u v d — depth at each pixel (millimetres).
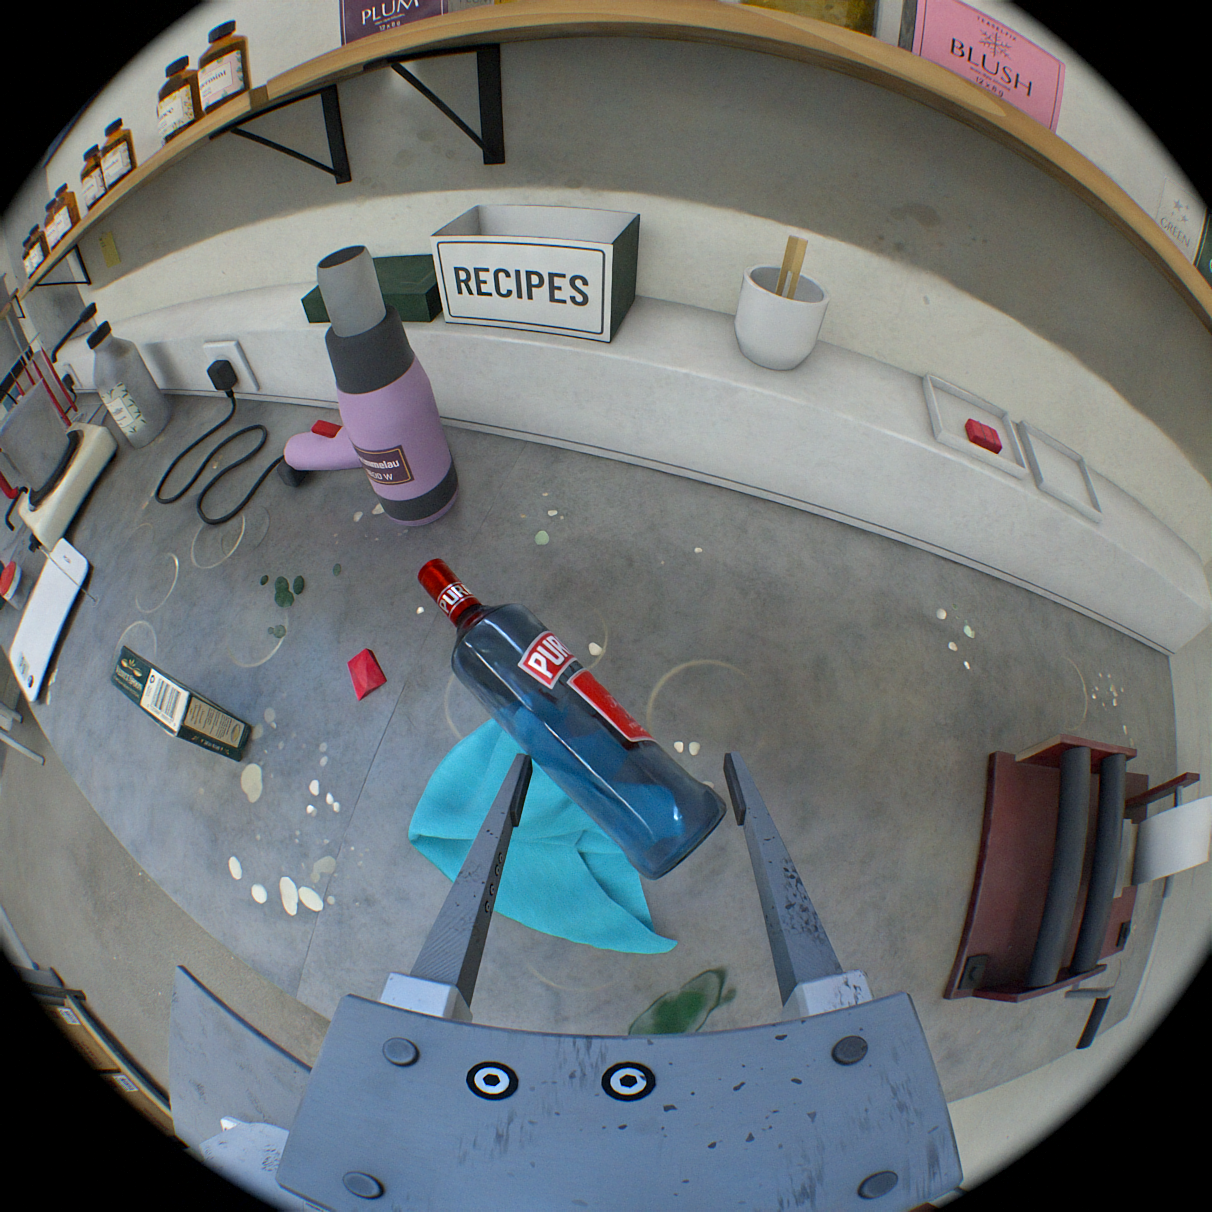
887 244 301
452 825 286
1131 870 205
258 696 349
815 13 106
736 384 362
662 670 375
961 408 368
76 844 832
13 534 418
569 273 332
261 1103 141
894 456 362
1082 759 252
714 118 258
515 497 452
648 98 254
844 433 364
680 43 201
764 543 434
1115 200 78
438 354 415
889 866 296
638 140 291
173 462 480
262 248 434
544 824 294
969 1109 266
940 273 299
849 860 301
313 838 298
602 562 420
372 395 309
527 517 441
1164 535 324
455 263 342
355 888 283
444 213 385
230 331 433
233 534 430
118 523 439
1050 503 323
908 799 322
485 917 111
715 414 393
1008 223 225
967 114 110
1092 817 277
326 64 131
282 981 232
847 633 392
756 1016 244
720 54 203
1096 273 202
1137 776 287
